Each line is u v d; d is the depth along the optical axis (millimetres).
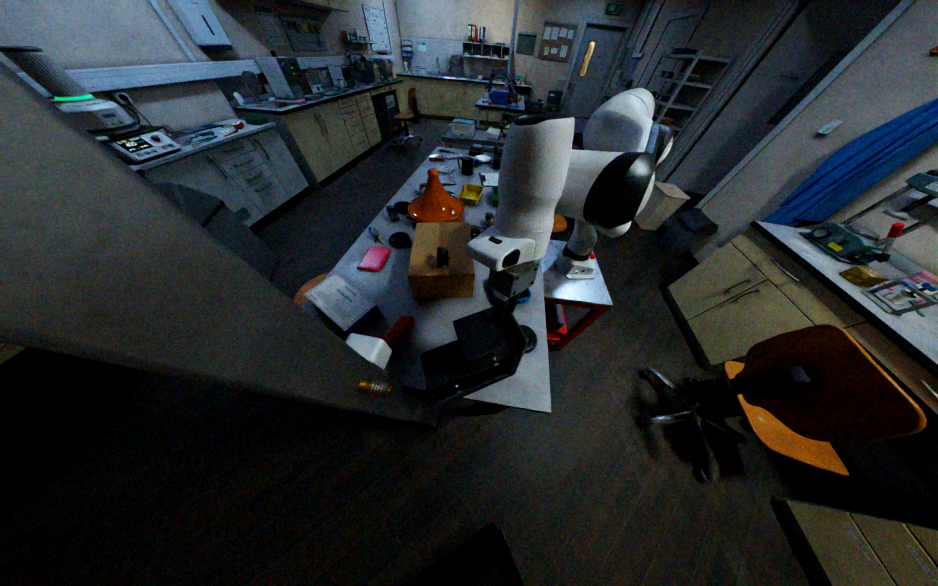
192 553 778
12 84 55
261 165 1991
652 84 3248
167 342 97
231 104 2017
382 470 998
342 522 873
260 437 1040
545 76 4852
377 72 3669
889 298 837
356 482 962
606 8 3873
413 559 820
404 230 1002
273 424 1080
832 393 575
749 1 1916
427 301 747
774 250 1126
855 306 820
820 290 934
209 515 849
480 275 845
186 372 106
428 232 782
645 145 272
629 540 888
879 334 763
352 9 3247
